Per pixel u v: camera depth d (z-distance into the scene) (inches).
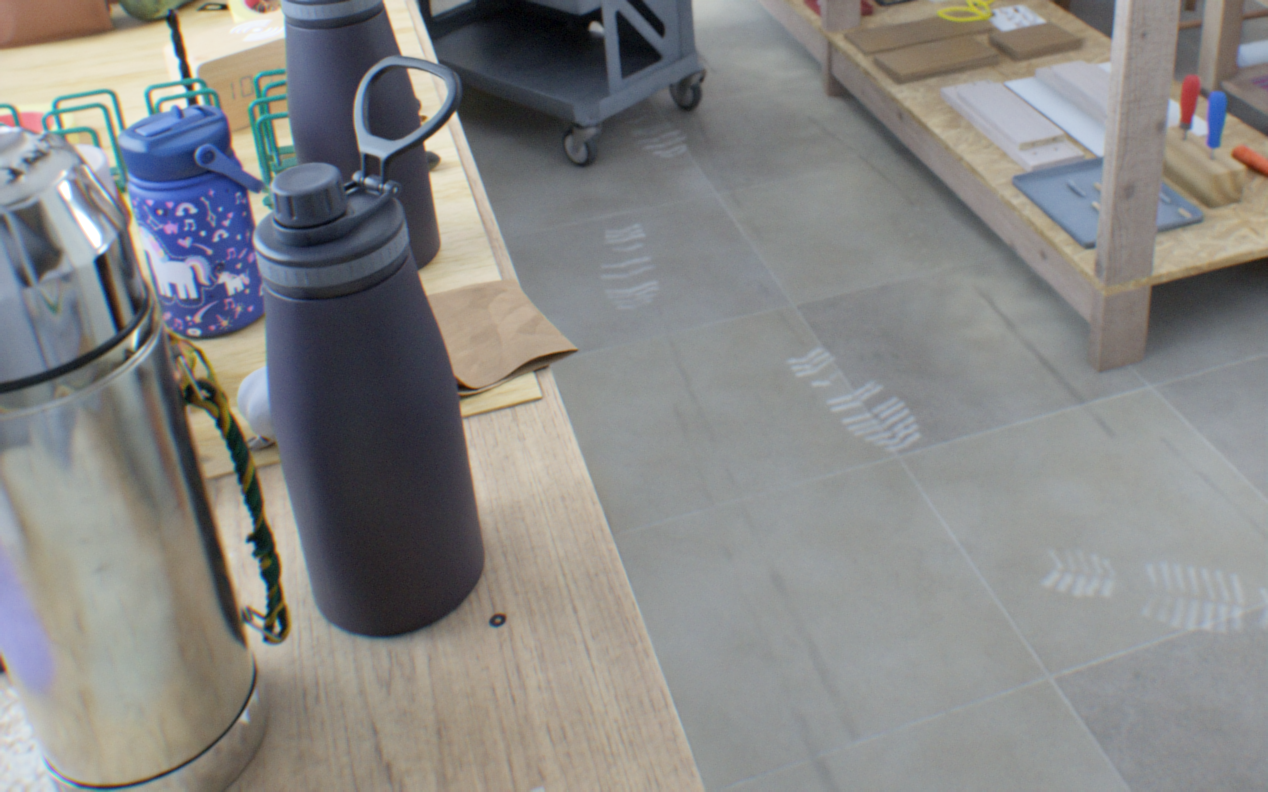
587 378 91.00
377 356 24.78
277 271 24.05
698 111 127.96
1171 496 78.76
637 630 27.09
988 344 92.84
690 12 123.87
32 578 20.77
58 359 19.66
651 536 77.34
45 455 19.95
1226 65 116.57
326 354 24.47
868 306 97.52
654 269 103.05
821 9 126.93
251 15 55.77
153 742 22.72
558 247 106.48
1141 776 62.24
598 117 116.18
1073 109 109.89
